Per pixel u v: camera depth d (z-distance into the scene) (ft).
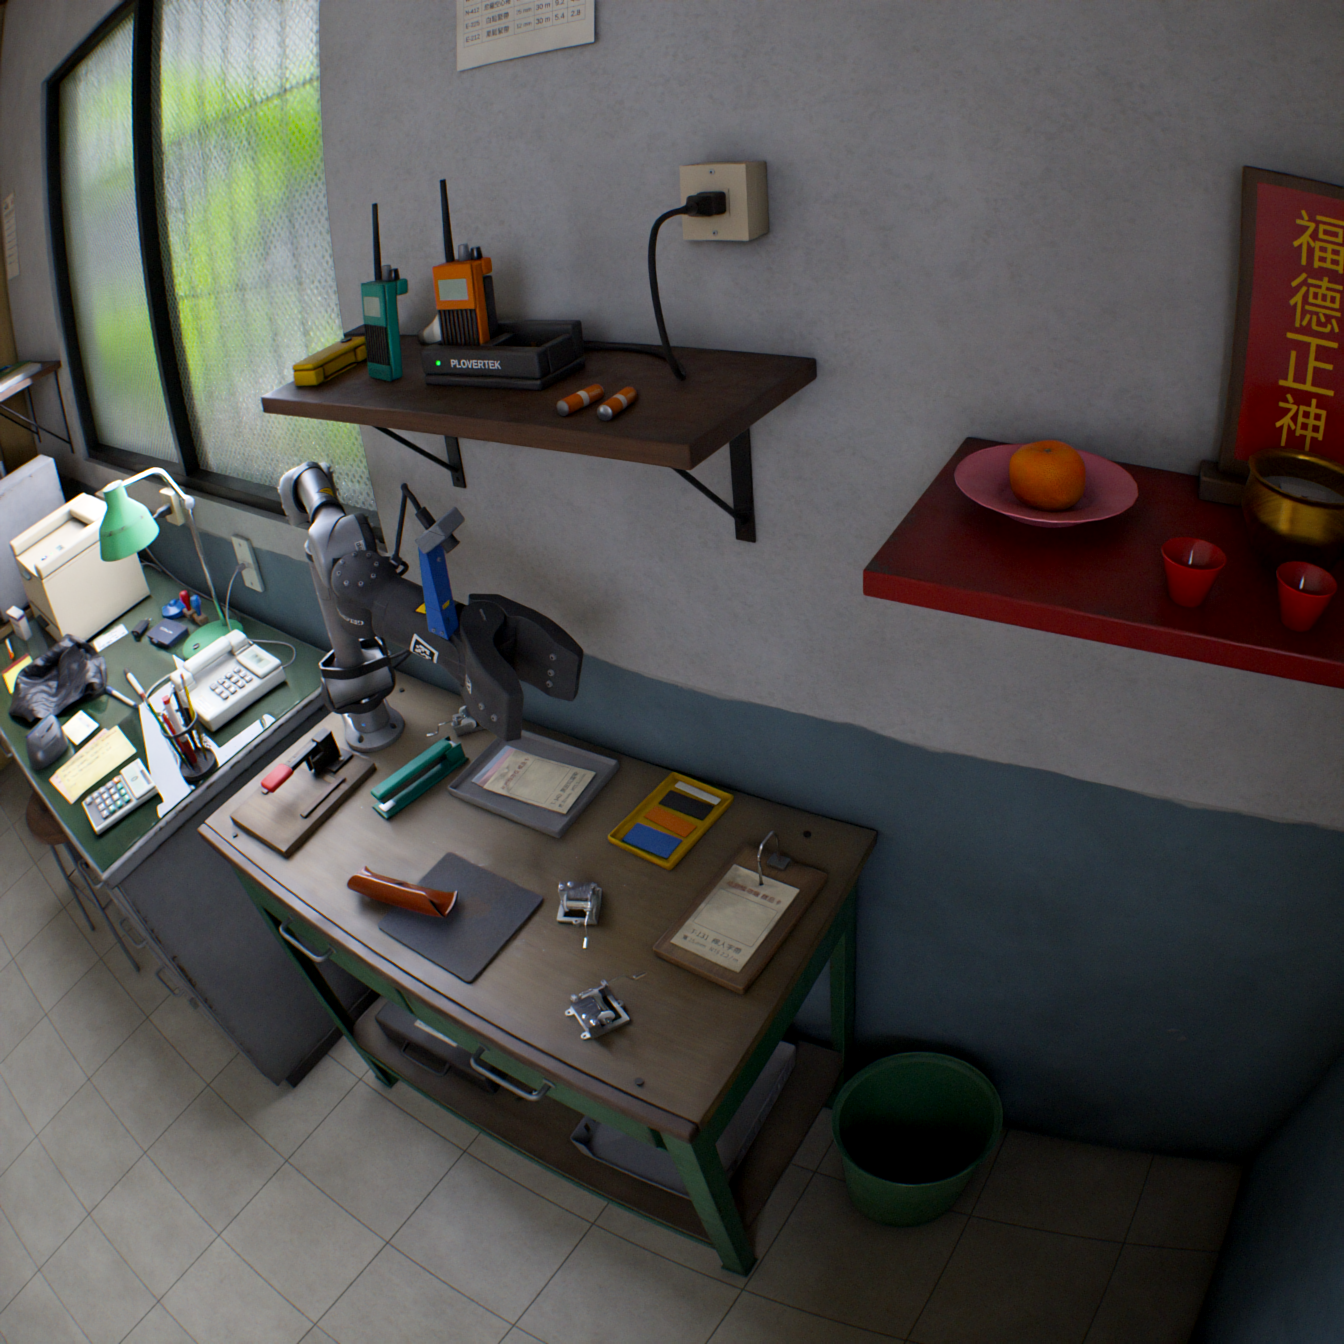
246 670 4.755
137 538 4.298
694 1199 3.117
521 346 2.946
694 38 2.544
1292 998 3.286
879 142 2.497
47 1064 3.902
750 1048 2.852
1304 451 2.110
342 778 3.949
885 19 2.292
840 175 2.597
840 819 3.859
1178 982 3.515
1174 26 1.958
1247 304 2.138
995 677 3.195
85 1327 1.852
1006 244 2.493
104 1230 2.780
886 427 2.935
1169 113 2.097
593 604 3.883
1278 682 2.720
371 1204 3.887
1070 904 3.551
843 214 2.655
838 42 2.383
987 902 3.740
